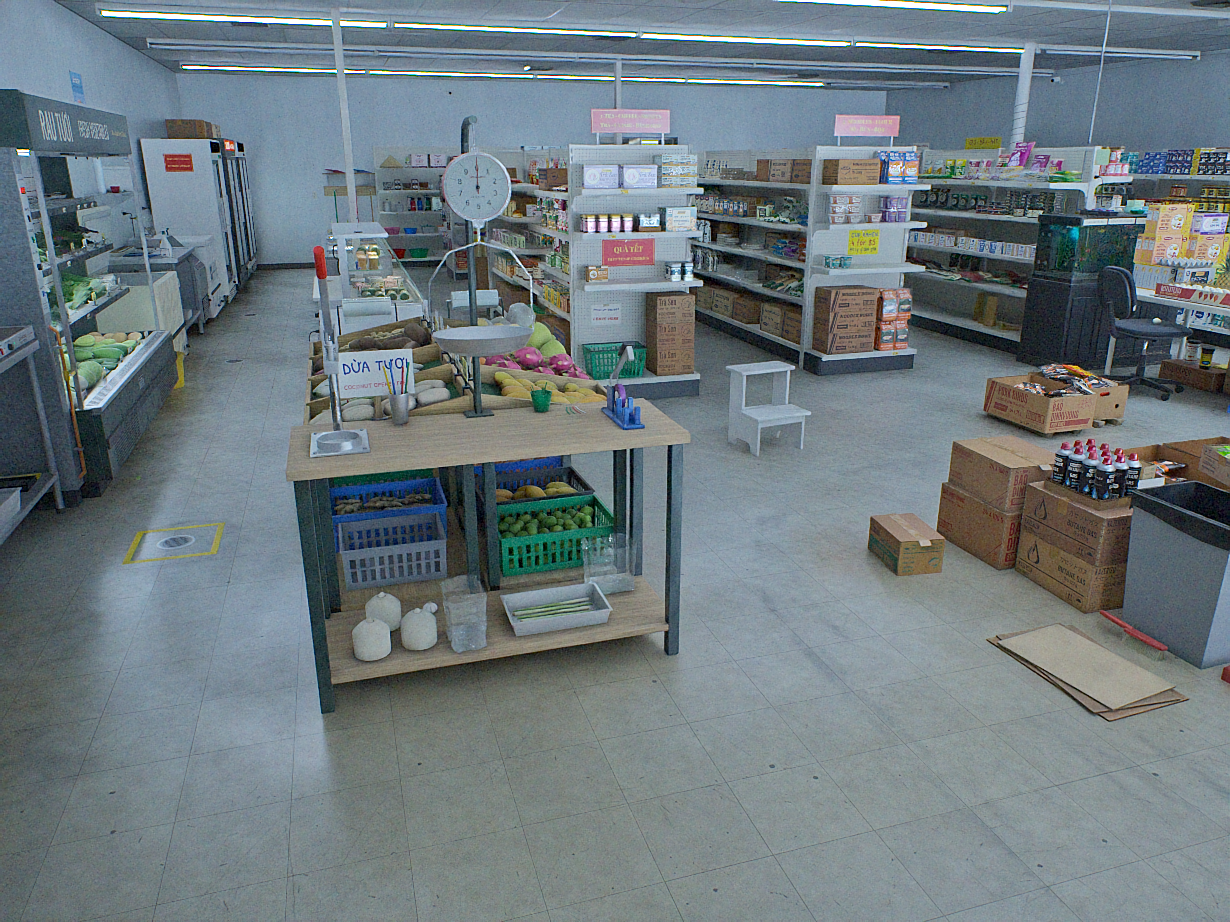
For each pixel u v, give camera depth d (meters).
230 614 3.609
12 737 2.840
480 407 3.247
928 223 10.082
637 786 2.616
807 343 7.798
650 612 3.352
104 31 9.301
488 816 2.496
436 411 3.280
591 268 6.530
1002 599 3.729
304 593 3.784
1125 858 2.345
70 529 4.442
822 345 7.605
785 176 7.897
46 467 4.614
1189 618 3.224
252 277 14.030
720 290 9.558
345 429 3.080
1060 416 5.842
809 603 3.696
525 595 3.374
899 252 7.804
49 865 2.324
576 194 6.375
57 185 6.385
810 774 2.667
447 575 3.652
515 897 2.222
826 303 7.471
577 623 3.239
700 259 9.962
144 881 2.272
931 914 2.171
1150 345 7.905
